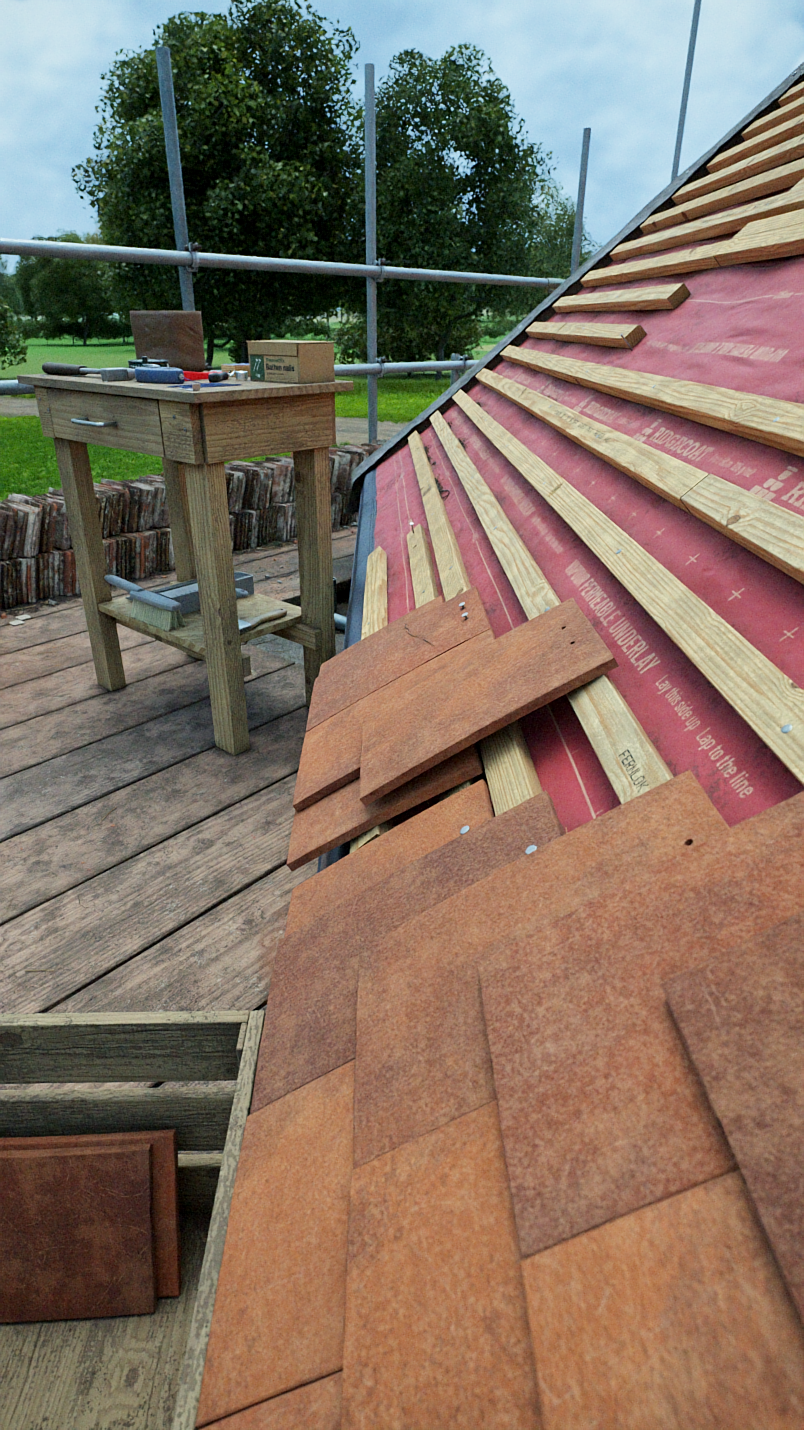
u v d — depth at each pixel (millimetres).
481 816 655
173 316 1785
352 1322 354
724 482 773
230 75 41793
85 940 1230
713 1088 312
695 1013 342
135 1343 735
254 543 3327
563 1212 324
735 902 387
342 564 3121
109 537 2880
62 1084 1000
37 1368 717
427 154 41597
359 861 714
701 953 376
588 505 1001
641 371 1362
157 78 42618
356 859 720
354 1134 442
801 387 858
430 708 796
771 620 624
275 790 1625
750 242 1303
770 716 502
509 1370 300
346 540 3464
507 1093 384
